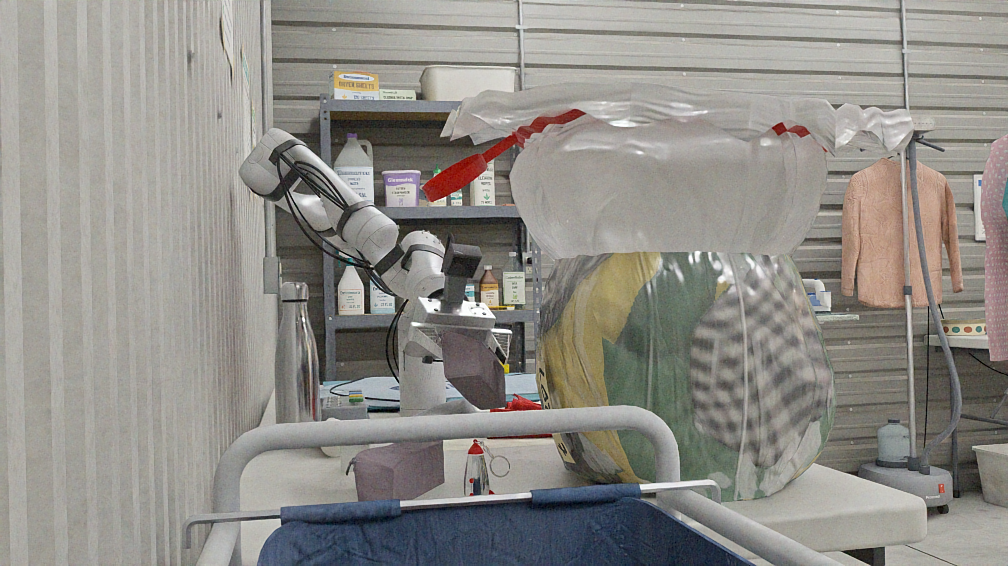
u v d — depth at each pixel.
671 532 0.771
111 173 0.607
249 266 2.054
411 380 1.865
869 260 4.012
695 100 0.917
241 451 0.789
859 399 4.350
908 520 1.011
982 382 4.484
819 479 1.156
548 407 1.137
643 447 1.043
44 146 0.453
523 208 1.125
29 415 0.443
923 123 3.960
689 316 1.008
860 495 1.060
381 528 0.777
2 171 0.387
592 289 1.039
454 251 1.267
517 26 4.028
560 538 0.808
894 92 4.421
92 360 0.540
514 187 1.132
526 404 1.629
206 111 1.210
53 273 0.462
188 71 1.054
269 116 3.420
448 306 1.288
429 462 1.155
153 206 0.785
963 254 4.479
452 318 1.267
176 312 0.916
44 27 0.455
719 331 1.007
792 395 1.031
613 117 0.914
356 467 1.057
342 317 3.515
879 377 4.392
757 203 1.013
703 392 1.015
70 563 0.509
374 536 0.775
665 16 4.195
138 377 0.713
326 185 1.491
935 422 4.427
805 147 1.054
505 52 4.040
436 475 1.174
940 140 4.477
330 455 1.427
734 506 1.026
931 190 4.110
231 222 1.588
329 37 3.890
